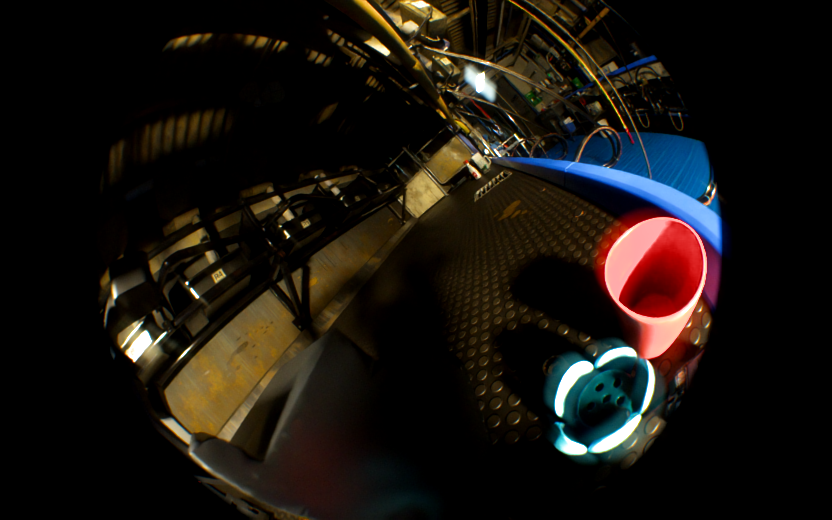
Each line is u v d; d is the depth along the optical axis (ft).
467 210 3.778
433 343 1.219
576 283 0.691
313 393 0.206
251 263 2.678
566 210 1.155
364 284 6.001
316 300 4.853
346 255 6.553
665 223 0.178
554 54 4.884
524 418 0.405
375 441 0.201
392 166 16.735
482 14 2.842
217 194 3.769
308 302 4.644
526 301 0.899
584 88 5.014
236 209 2.870
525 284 1.008
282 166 6.069
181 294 2.087
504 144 8.504
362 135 12.174
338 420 0.196
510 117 17.121
